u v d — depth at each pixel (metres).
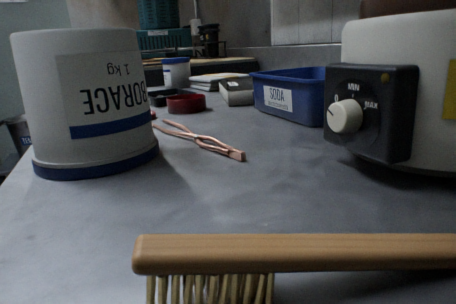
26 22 1.897
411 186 0.252
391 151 0.237
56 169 0.308
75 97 0.291
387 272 0.162
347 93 0.267
